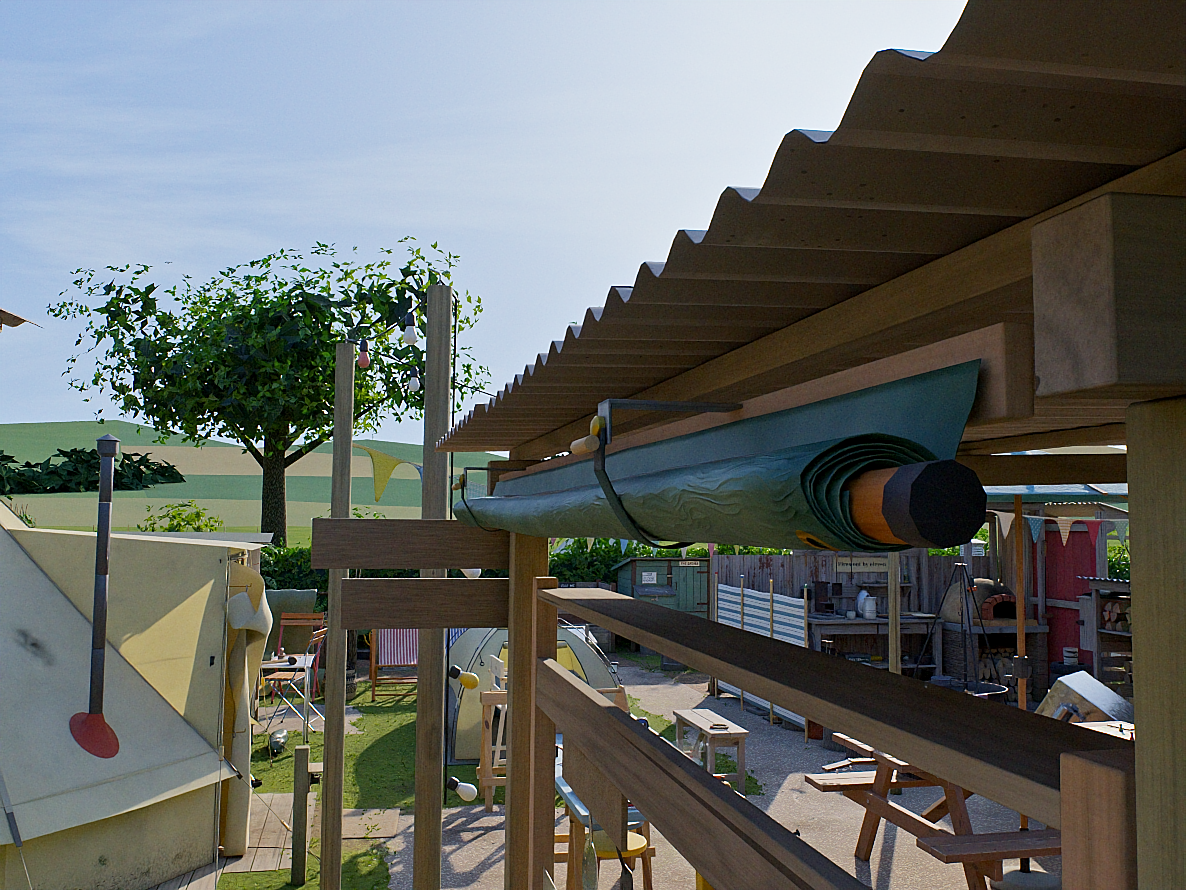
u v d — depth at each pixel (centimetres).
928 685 82.7
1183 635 38.4
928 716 69.3
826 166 45.2
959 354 46.9
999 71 37.1
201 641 557.7
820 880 75.2
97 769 483.4
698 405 72.7
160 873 508.9
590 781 159.5
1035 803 51.6
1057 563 1080.6
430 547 207.1
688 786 105.4
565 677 170.1
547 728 194.7
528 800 200.4
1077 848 48.2
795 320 78.2
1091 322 36.7
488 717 662.9
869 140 39.4
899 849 580.0
